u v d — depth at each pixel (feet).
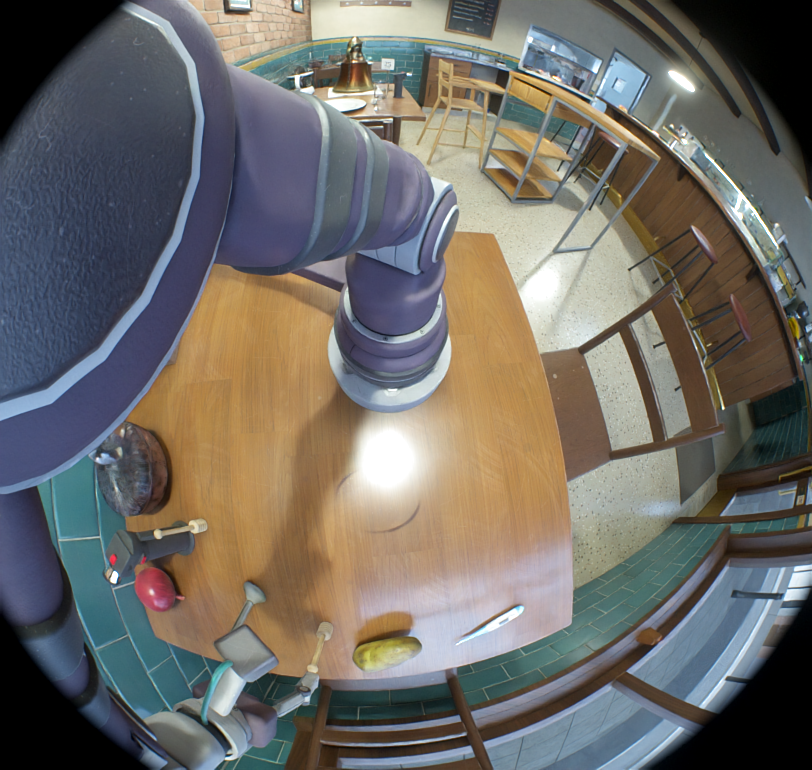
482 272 1.560
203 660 0.892
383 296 0.670
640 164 4.648
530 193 5.559
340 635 0.872
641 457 3.699
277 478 1.111
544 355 2.485
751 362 2.642
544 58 7.052
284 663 0.765
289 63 3.147
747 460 2.900
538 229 5.325
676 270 4.892
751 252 1.810
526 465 1.202
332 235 0.205
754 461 2.524
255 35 1.361
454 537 1.078
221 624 0.799
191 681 0.620
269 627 0.843
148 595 0.608
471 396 1.298
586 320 4.547
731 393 3.392
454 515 1.112
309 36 3.751
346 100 2.605
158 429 1.112
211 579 0.892
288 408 1.220
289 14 1.804
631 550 3.099
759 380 2.375
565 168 7.059
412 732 0.763
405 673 0.802
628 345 1.908
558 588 0.982
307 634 0.856
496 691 1.328
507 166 5.041
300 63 3.886
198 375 1.233
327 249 0.219
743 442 3.956
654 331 4.733
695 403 1.244
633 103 5.160
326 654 0.821
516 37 3.996
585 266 5.091
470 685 1.526
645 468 3.630
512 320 1.460
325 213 0.177
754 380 2.554
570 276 4.902
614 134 2.225
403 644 0.760
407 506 1.116
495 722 0.929
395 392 1.115
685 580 1.380
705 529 2.169
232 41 1.034
